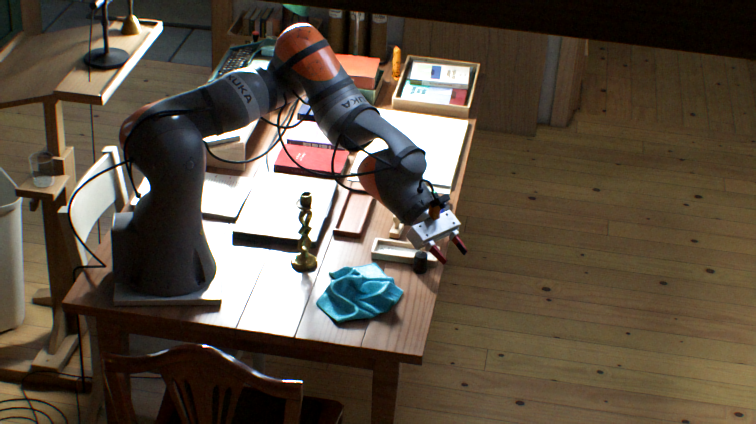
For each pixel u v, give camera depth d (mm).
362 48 5480
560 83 5594
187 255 3150
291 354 3196
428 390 4107
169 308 3152
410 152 3048
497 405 4061
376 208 3601
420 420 3981
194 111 3039
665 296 4624
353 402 4037
